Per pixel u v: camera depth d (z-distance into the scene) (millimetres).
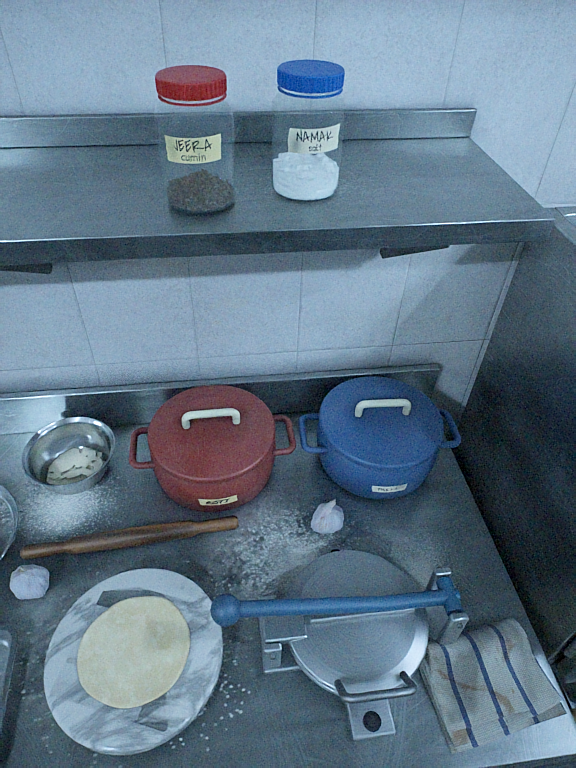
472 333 1131
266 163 742
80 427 1065
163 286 961
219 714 750
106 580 847
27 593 833
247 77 751
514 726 744
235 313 1021
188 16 695
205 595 834
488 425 1092
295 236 614
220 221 616
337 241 625
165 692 732
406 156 772
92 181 687
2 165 718
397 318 1078
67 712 713
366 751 722
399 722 748
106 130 762
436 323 1100
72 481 1018
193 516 979
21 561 909
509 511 1033
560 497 870
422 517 988
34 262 596
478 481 1153
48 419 1095
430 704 765
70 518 971
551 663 949
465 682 777
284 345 1089
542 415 903
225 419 987
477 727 741
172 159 586
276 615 732
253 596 873
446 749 726
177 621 799
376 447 951
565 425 844
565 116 844
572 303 807
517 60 779
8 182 680
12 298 940
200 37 712
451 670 786
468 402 1174
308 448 995
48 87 729
